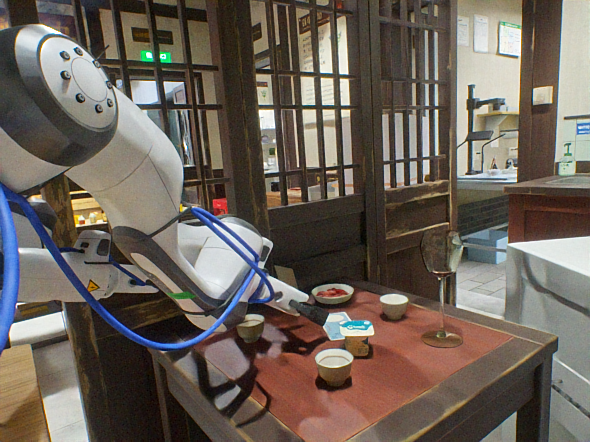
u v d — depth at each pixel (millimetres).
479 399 664
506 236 4031
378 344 844
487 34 4111
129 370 1055
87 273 722
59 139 295
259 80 8550
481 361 751
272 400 680
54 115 285
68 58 295
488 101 3664
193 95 1068
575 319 1133
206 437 1210
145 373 1080
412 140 2421
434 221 1743
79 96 295
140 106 996
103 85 322
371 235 1494
